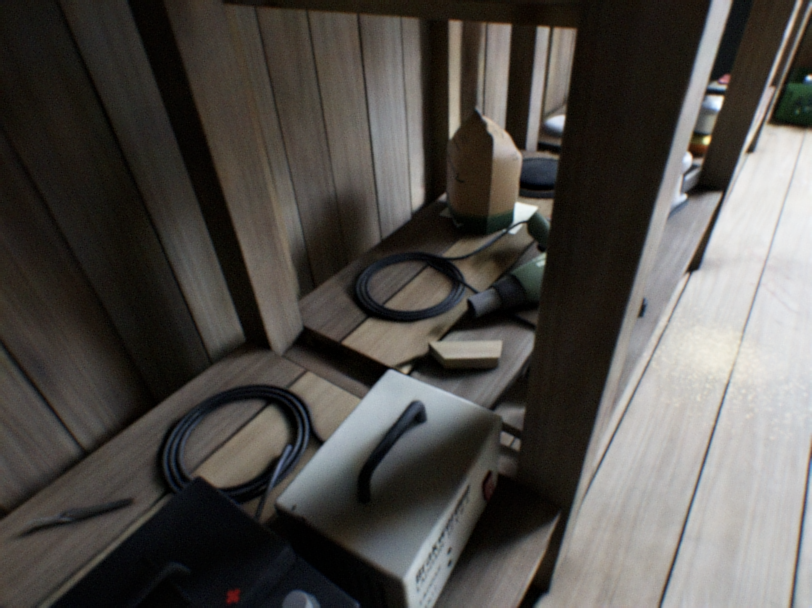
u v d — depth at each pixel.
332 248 1.063
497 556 0.535
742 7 1.687
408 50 1.051
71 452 0.735
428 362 0.763
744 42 0.983
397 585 0.395
